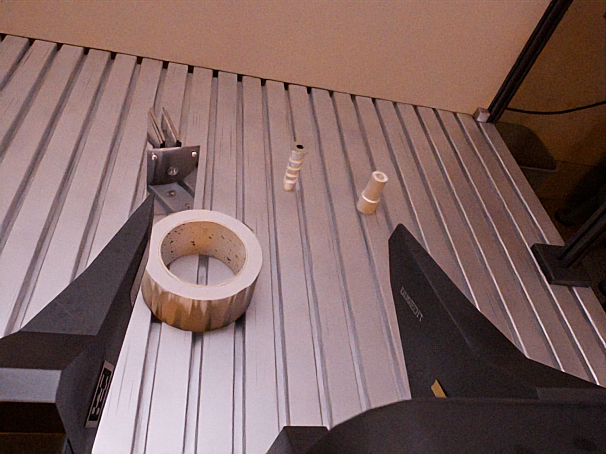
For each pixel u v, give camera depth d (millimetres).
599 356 534
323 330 472
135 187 545
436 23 727
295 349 450
